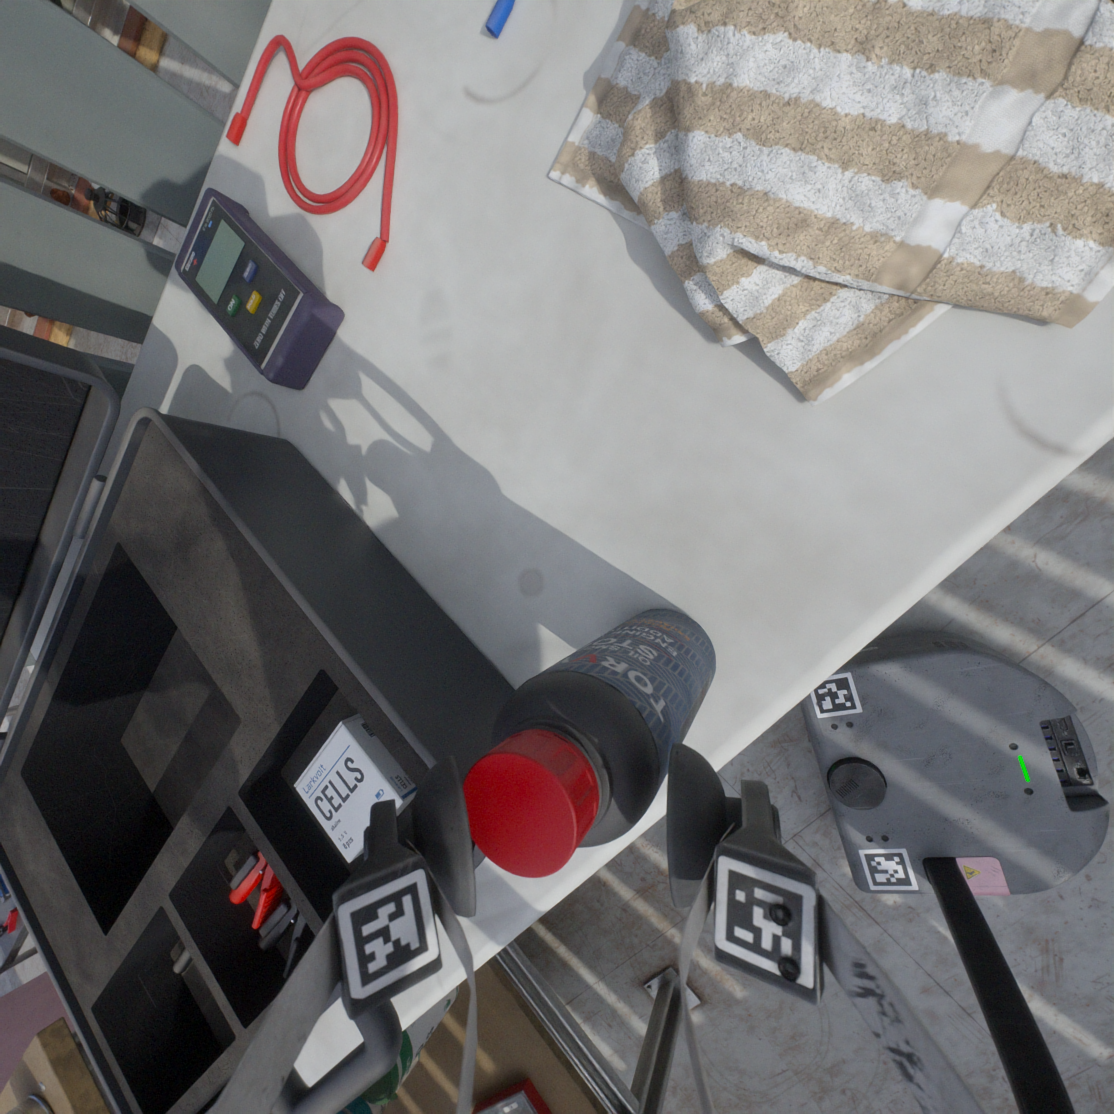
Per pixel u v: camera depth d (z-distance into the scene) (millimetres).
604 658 185
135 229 1766
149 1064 417
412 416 360
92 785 471
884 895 903
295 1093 337
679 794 126
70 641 392
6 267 408
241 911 377
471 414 340
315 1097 317
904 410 240
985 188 197
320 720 323
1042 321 217
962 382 230
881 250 213
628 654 195
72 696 426
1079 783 699
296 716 298
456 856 124
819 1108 973
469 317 336
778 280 237
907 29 190
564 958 1190
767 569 270
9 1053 1441
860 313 235
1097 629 761
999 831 699
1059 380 216
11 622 414
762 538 270
